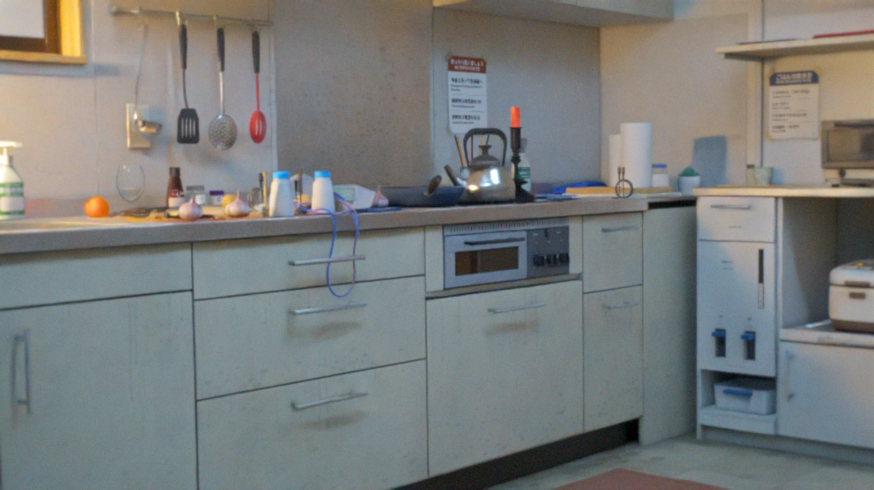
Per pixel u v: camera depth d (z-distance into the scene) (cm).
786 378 405.9
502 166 388.6
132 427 271.6
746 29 463.5
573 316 392.7
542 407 382.3
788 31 449.9
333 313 315.1
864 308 393.9
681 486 372.0
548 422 384.9
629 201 410.4
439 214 340.7
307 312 302.6
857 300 395.2
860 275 394.7
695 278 447.8
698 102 478.7
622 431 428.7
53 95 324.1
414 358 338.3
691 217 444.1
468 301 354.3
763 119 458.5
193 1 356.1
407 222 331.3
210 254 285.6
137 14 336.9
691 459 407.7
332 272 314.3
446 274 345.9
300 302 306.7
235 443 293.1
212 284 286.3
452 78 439.9
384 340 329.3
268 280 298.8
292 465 306.7
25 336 247.3
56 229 258.1
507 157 465.1
